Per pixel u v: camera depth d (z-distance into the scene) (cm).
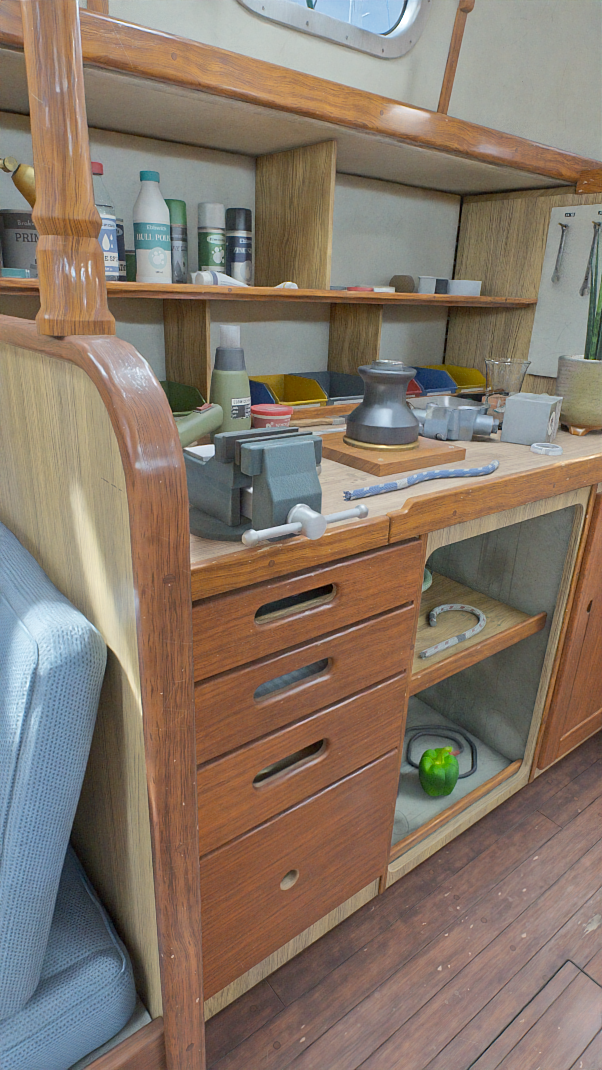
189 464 78.7
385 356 186.2
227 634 72.6
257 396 146.3
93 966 65.7
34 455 63.5
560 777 163.5
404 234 176.2
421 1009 108.9
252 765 82.3
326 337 170.5
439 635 128.2
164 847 53.8
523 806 153.7
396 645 94.0
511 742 149.0
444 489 90.7
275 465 66.6
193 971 61.5
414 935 121.6
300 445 68.4
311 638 83.7
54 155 44.0
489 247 181.5
